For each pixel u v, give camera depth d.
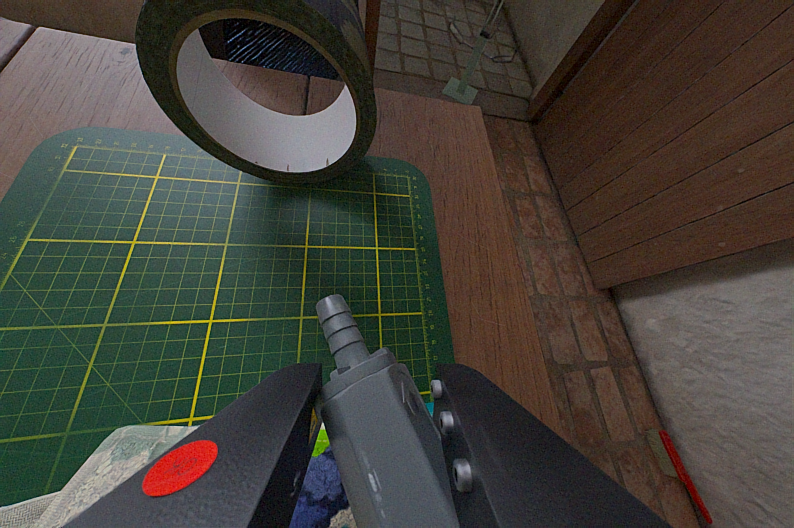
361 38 0.128
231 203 0.168
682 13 0.870
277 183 0.182
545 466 0.054
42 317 0.125
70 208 0.146
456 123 0.255
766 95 0.700
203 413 0.125
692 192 0.850
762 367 0.771
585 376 1.017
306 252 0.167
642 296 1.087
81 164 0.157
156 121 0.183
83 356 0.123
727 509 0.834
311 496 0.099
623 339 1.122
